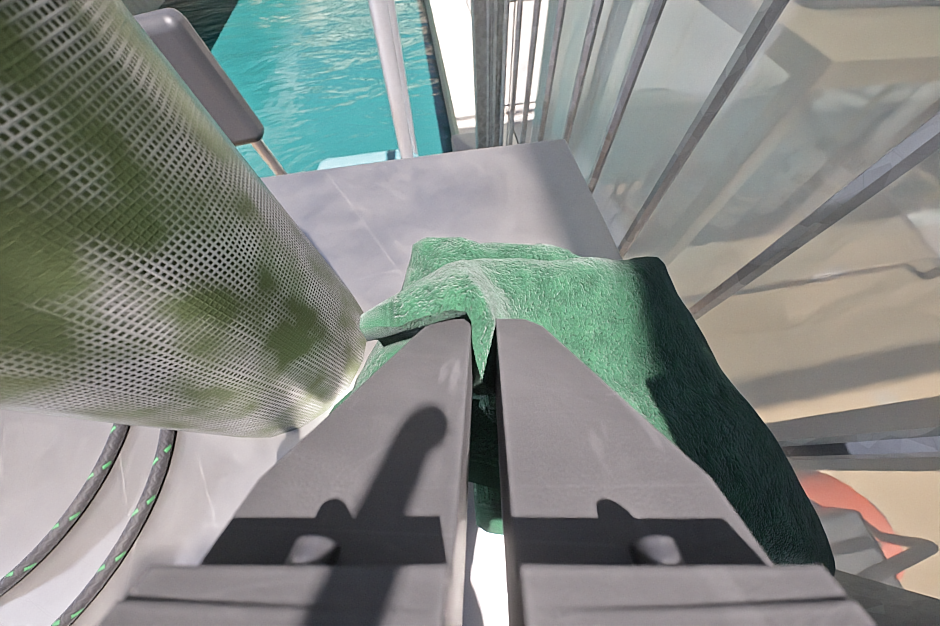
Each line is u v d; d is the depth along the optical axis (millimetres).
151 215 59
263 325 93
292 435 144
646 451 51
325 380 134
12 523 129
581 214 205
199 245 70
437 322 94
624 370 126
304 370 119
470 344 86
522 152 236
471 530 126
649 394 121
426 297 87
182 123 65
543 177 223
